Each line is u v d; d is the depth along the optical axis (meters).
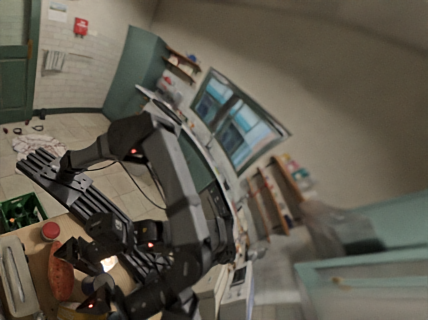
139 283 0.230
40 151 0.661
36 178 0.599
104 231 0.289
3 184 1.540
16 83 1.376
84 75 1.422
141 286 0.228
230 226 0.110
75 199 0.569
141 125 0.165
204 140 0.806
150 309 0.190
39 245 0.556
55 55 1.082
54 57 1.110
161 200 1.531
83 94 1.745
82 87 1.622
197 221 0.121
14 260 0.370
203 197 0.966
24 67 1.191
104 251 0.352
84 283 0.479
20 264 0.399
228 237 0.113
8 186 1.532
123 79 1.303
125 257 0.500
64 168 0.502
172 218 0.159
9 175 1.580
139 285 0.229
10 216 1.407
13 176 1.575
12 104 1.641
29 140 1.760
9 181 1.553
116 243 0.311
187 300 0.140
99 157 0.311
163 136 0.141
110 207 0.567
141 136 0.175
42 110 1.914
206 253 0.112
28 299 0.369
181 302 0.142
